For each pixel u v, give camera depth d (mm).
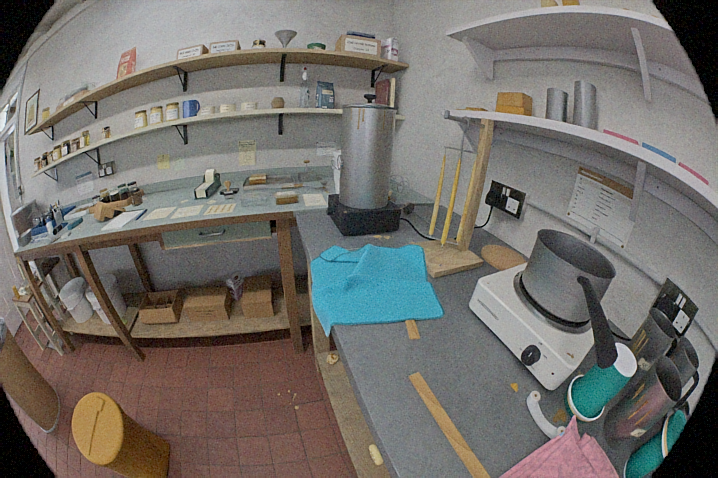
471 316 403
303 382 1103
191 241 804
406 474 164
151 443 462
